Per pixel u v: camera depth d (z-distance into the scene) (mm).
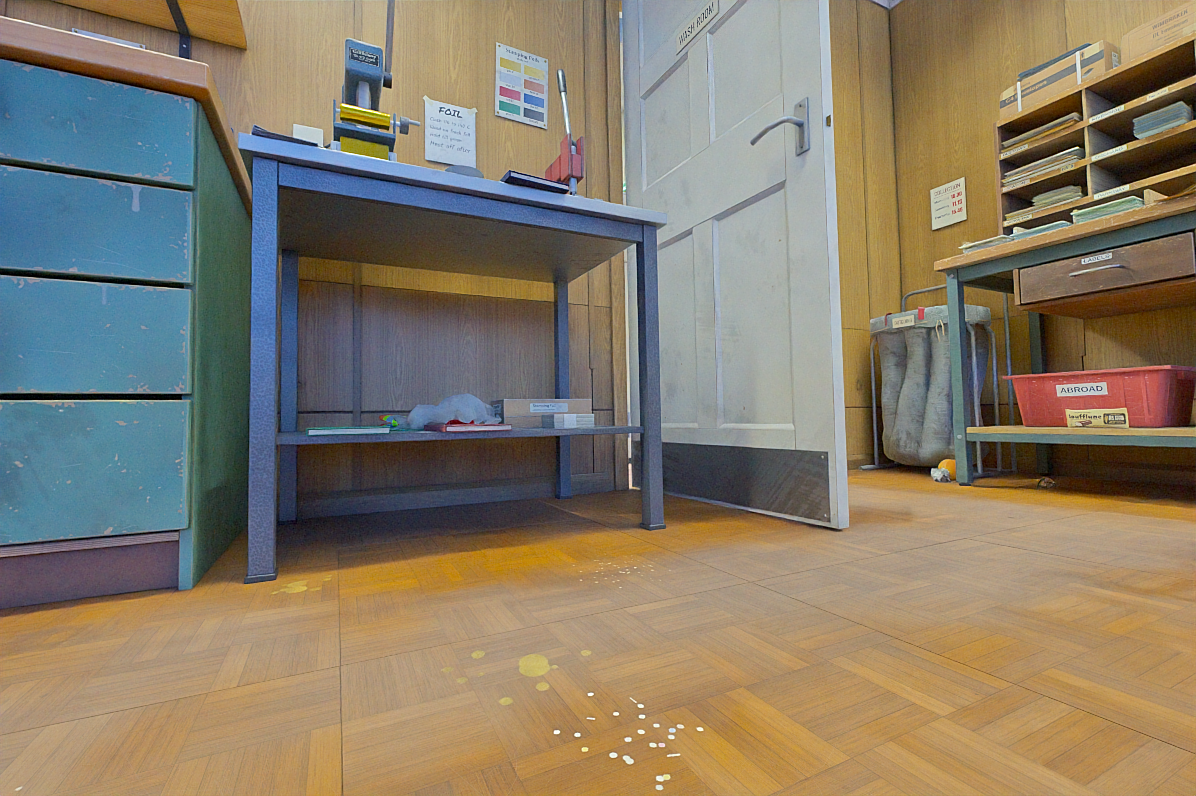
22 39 780
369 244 1422
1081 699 500
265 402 929
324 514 1531
